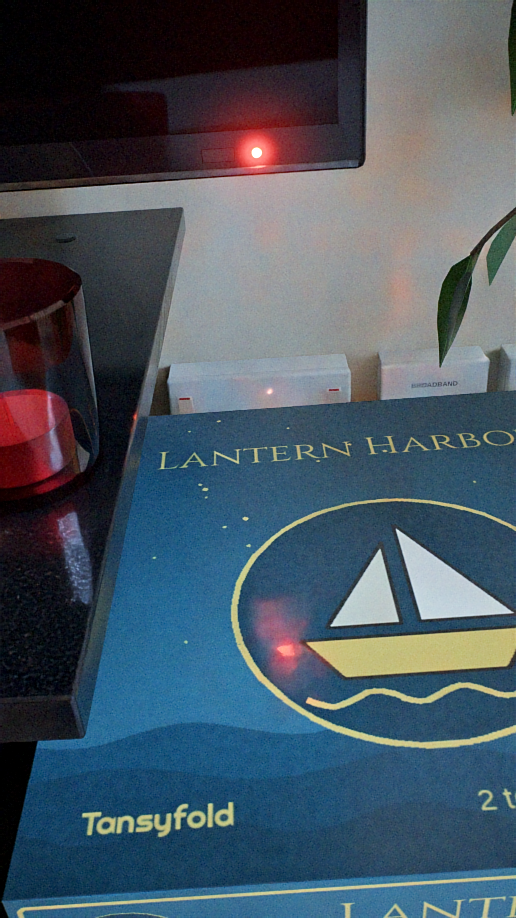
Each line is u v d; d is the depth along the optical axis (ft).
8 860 1.037
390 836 0.862
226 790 0.920
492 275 1.338
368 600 1.159
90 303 1.331
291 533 1.296
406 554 1.236
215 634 1.123
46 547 0.807
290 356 2.220
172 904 0.843
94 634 0.725
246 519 1.333
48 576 0.771
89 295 1.360
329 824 0.877
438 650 1.072
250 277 2.097
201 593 1.193
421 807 0.887
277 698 1.024
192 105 1.192
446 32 1.793
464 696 1.007
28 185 1.248
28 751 1.140
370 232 2.035
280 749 0.961
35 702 0.650
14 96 1.185
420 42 1.803
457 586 1.170
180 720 1.005
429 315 2.156
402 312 2.152
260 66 1.165
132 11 1.126
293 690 1.033
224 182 1.967
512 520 1.287
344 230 2.032
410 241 2.048
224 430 1.571
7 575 0.776
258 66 1.165
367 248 2.057
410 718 0.985
